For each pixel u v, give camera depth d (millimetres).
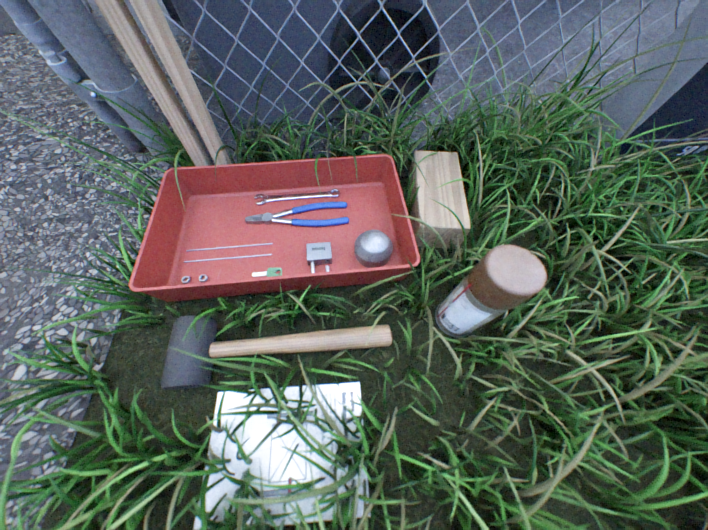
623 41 846
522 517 276
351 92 597
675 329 419
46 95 718
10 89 724
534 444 302
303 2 491
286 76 591
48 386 344
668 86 468
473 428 324
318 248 466
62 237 507
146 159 613
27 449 351
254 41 533
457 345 402
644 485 336
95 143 636
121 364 400
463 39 881
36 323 429
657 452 351
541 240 455
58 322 390
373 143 533
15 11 412
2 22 898
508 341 361
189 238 501
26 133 644
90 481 336
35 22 429
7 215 530
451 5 998
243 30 517
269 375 391
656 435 337
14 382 336
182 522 317
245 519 289
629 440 306
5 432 360
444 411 369
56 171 587
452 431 358
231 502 284
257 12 497
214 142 482
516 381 350
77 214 535
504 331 389
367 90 585
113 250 493
